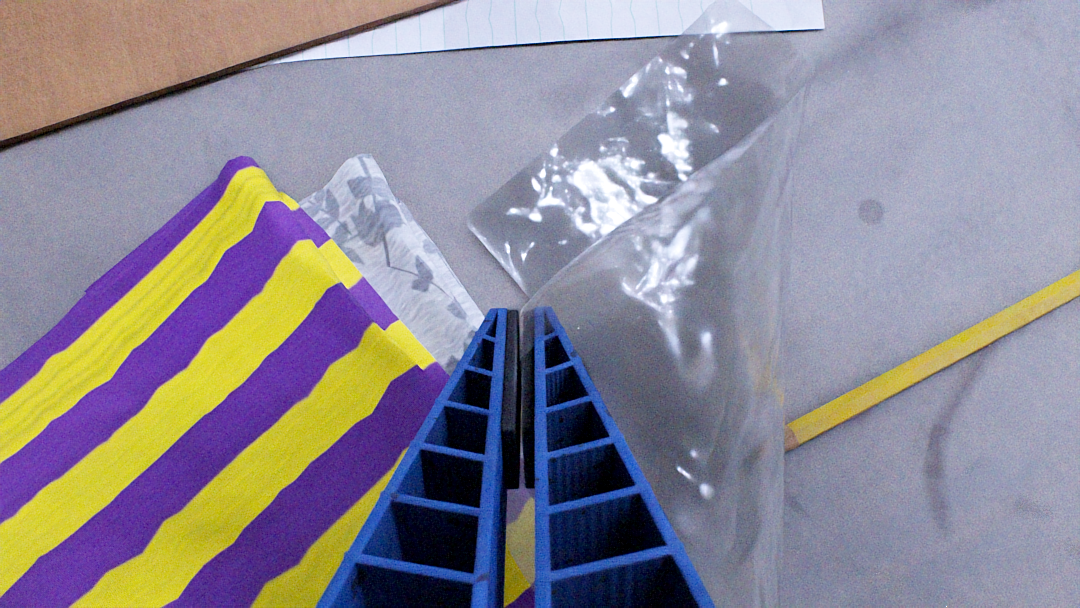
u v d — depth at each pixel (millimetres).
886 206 226
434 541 88
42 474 204
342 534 195
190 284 214
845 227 226
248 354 207
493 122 230
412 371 197
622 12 233
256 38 229
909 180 227
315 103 231
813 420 212
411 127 230
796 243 225
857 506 216
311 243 206
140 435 205
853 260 224
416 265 206
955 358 214
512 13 233
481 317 217
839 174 228
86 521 198
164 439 203
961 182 227
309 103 231
